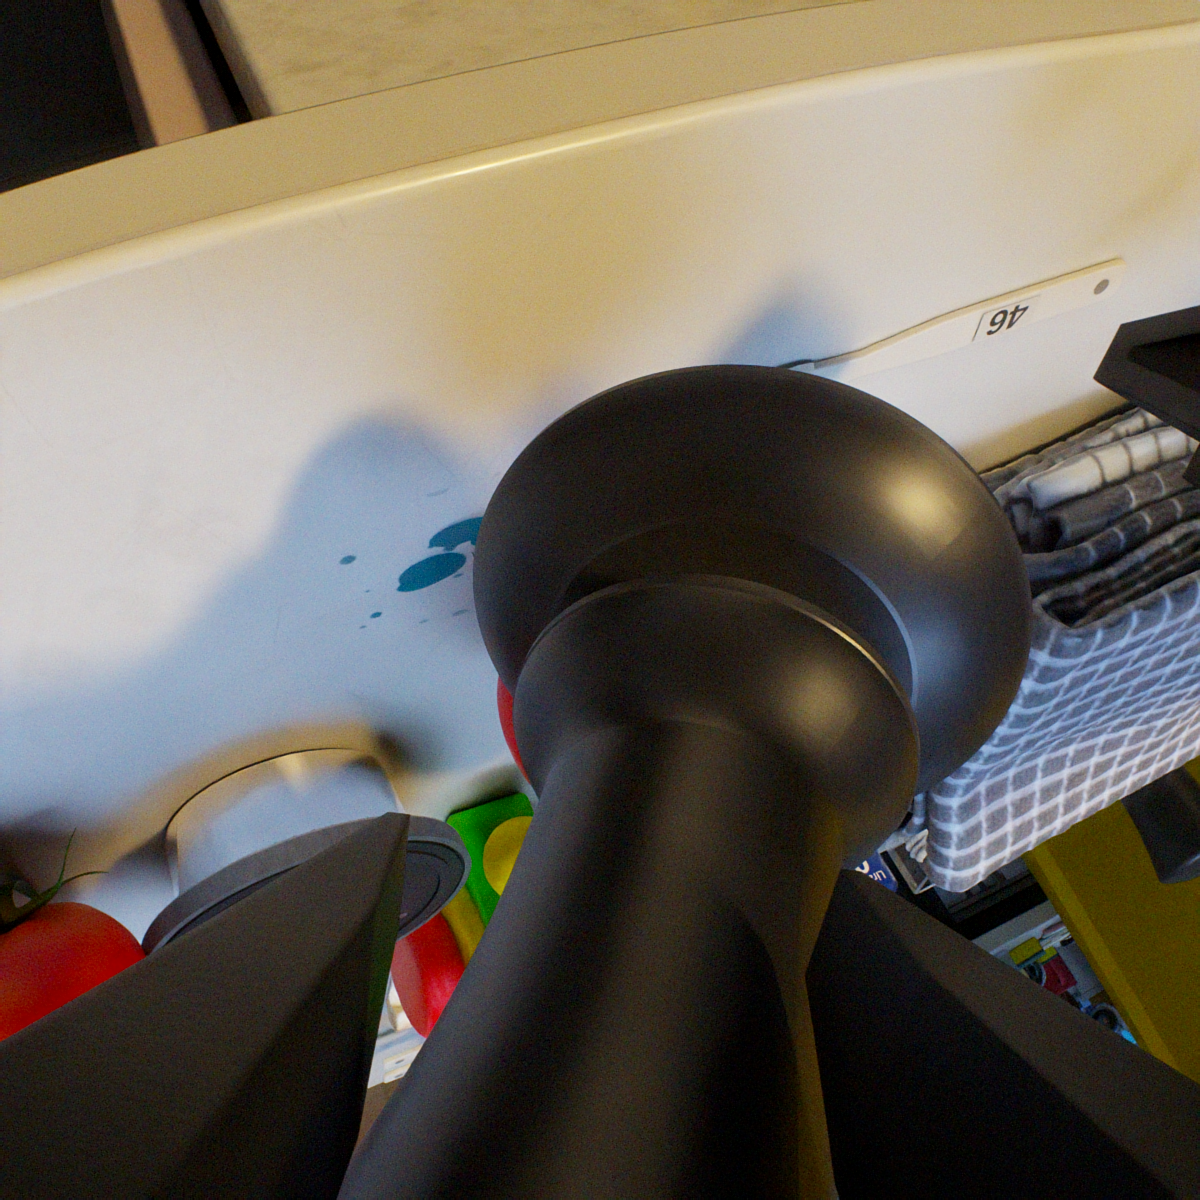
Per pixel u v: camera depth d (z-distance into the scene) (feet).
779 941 0.269
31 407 0.471
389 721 0.836
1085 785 1.117
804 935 0.279
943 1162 0.172
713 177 0.537
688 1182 0.201
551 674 0.358
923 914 0.213
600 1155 0.202
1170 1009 3.751
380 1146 0.222
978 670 0.397
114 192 0.458
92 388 0.478
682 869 0.274
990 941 5.420
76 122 2.692
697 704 0.323
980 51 0.552
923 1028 0.183
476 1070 0.228
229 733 0.752
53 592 0.568
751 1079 0.230
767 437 0.366
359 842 0.207
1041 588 0.826
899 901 0.219
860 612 0.380
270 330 0.496
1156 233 0.751
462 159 0.476
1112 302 0.802
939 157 0.595
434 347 0.548
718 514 0.372
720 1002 0.243
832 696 0.330
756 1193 0.207
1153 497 0.866
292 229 0.459
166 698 0.687
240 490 0.569
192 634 0.647
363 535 0.642
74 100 2.640
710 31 0.547
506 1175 0.198
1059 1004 0.176
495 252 0.516
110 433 0.502
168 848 0.811
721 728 0.318
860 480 0.364
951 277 0.690
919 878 5.805
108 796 0.749
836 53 0.539
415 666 0.788
